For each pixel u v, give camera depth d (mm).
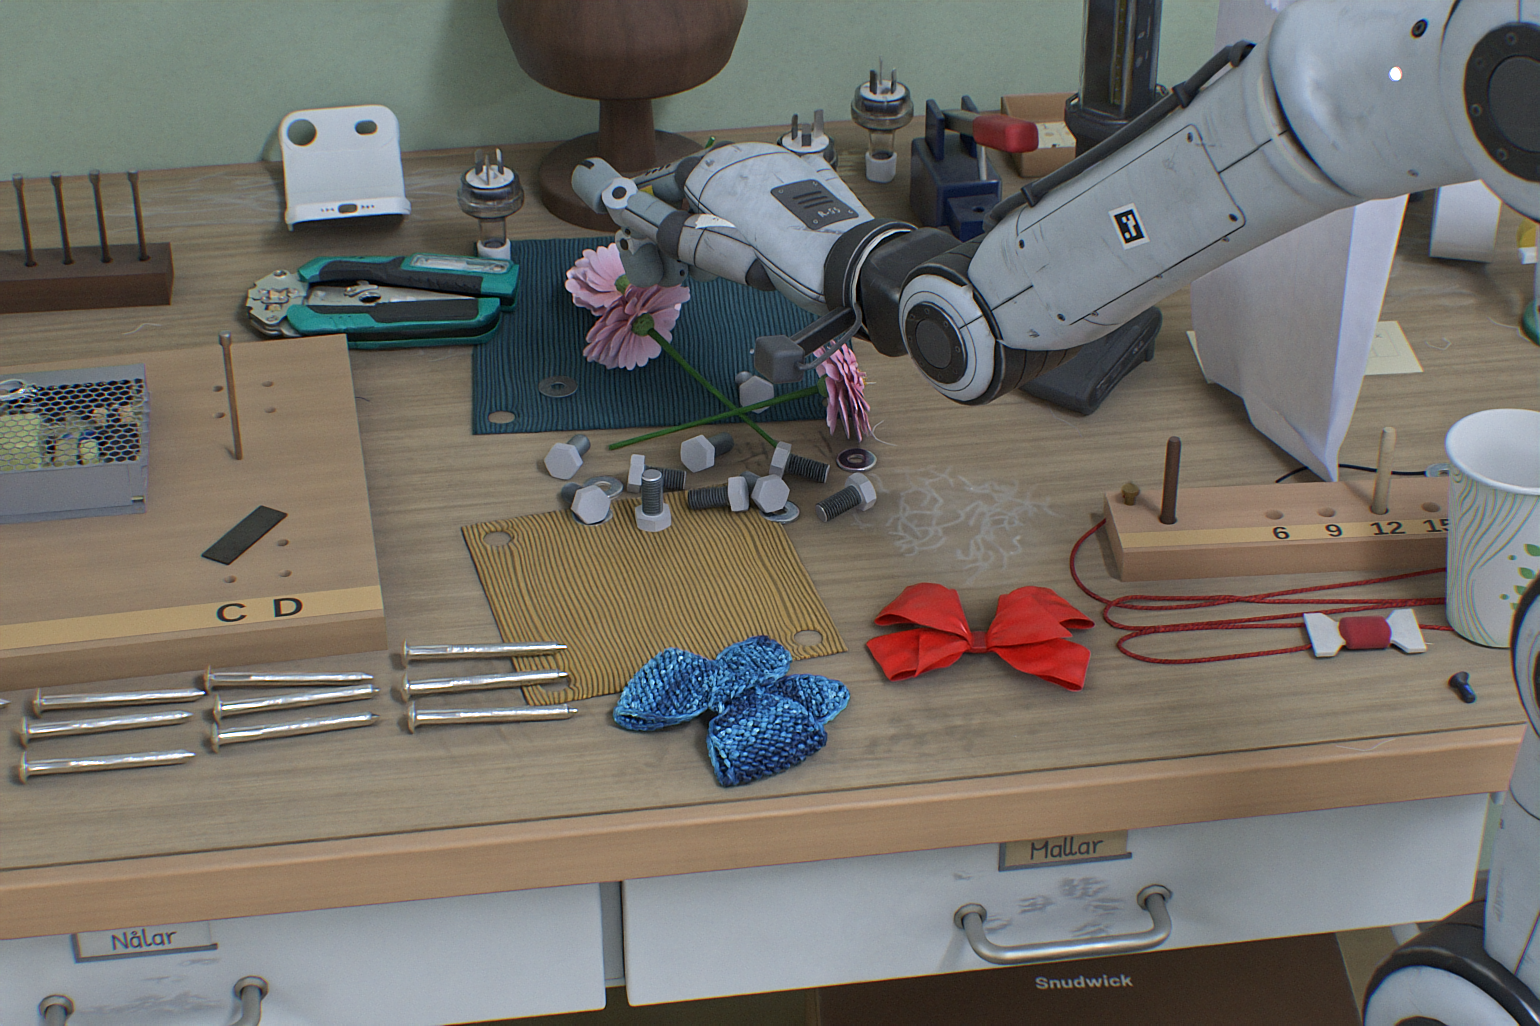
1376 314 1685
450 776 1528
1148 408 1816
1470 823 1626
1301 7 1263
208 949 1543
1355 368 1709
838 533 1707
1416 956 1372
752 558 1684
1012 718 1566
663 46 1905
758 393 1800
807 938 1601
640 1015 2374
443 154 2095
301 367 1816
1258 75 1274
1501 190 1167
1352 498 1699
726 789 1519
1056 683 1584
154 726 1562
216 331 1895
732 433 1794
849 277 1572
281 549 1657
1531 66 1126
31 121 2053
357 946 1558
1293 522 1679
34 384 1735
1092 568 1678
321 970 1564
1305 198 1286
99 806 1509
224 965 1552
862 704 1576
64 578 1635
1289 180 1278
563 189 2010
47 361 1866
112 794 1516
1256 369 1762
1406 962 1379
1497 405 1818
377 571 1639
